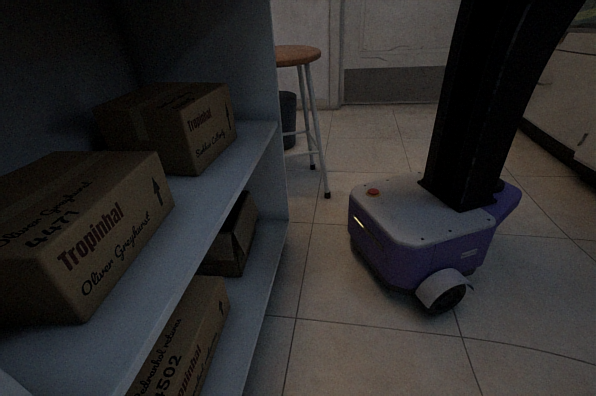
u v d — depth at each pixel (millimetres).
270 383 780
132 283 418
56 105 679
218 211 543
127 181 435
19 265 320
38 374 332
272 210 1111
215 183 625
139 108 601
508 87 725
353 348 841
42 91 653
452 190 910
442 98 868
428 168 988
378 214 912
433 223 864
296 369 804
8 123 601
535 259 1067
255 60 833
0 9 612
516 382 765
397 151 1801
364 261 1099
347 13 2210
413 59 2304
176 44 843
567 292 962
